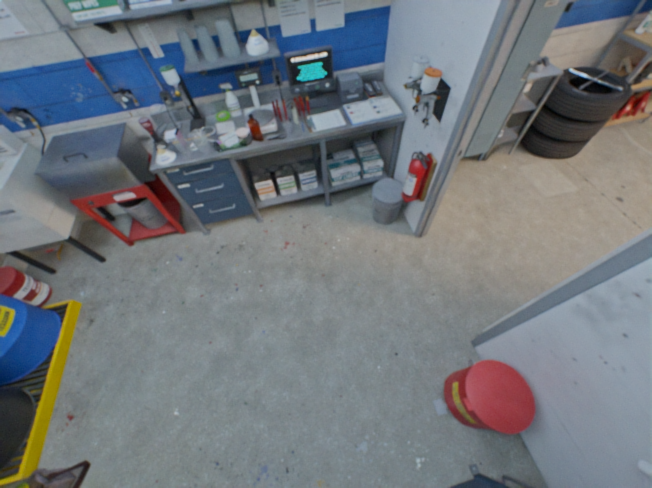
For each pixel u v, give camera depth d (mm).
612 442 1151
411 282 2395
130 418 1954
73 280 2611
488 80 1388
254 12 1901
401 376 1998
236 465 1773
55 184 2041
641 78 2806
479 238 2599
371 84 2464
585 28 2612
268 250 2666
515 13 1154
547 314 1323
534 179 2964
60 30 1696
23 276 2331
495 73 1383
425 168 1889
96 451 1859
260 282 2482
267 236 2759
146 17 1785
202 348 2192
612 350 1058
